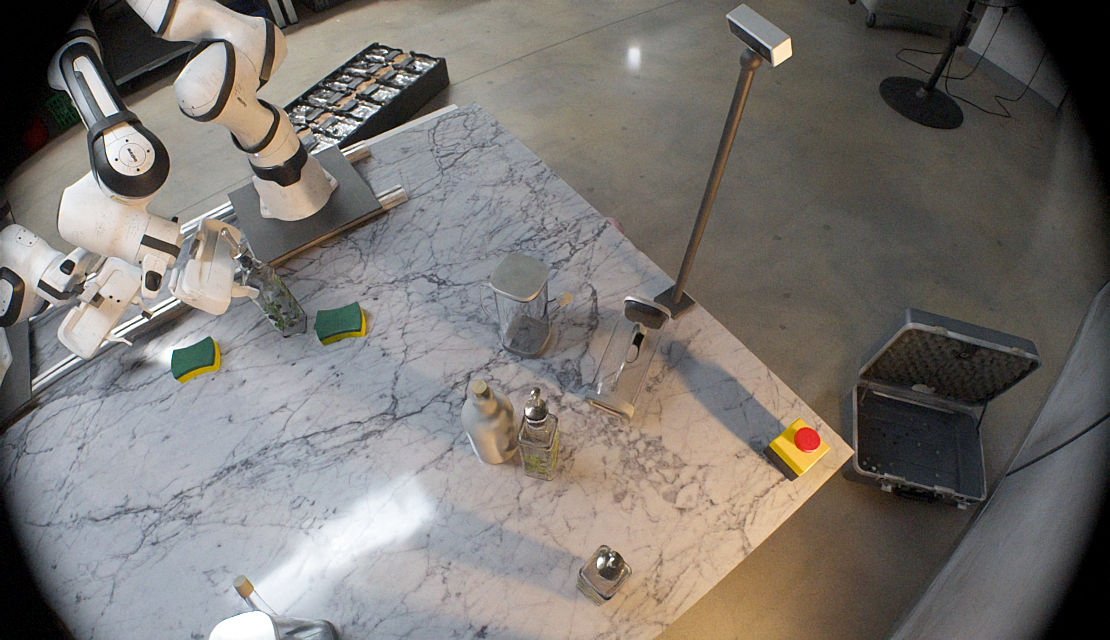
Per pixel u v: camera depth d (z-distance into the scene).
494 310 0.997
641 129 2.499
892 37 3.148
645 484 0.808
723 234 2.106
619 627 0.696
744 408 0.878
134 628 0.675
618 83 2.730
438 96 2.678
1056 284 1.968
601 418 0.871
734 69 2.825
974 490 1.442
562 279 1.038
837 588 1.364
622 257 1.069
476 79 2.765
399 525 0.776
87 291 0.750
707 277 1.981
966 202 2.238
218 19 0.779
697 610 1.348
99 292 0.816
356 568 0.740
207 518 0.775
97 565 0.723
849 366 1.758
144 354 0.947
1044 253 2.068
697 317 0.984
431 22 3.171
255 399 0.894
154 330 0.979
